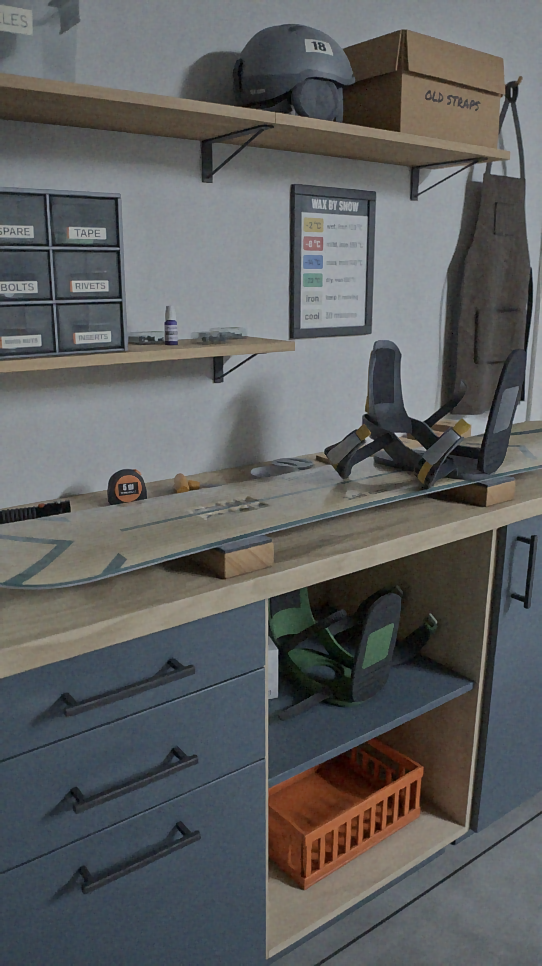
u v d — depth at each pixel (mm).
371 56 1543
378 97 1559
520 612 1606
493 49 1960
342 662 1673
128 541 1104
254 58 1385
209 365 1652
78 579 969
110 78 1384
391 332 1960
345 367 1891
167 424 1622
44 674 961
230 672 1150
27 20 1080
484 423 2276
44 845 1017
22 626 953
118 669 1027
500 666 1606
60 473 1500
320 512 1234
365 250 1837
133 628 998
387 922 1578
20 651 907
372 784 1847
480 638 1585
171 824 1146
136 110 1232
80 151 1382
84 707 958
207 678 1125
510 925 1566
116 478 1432
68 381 1468
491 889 1663
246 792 1228
